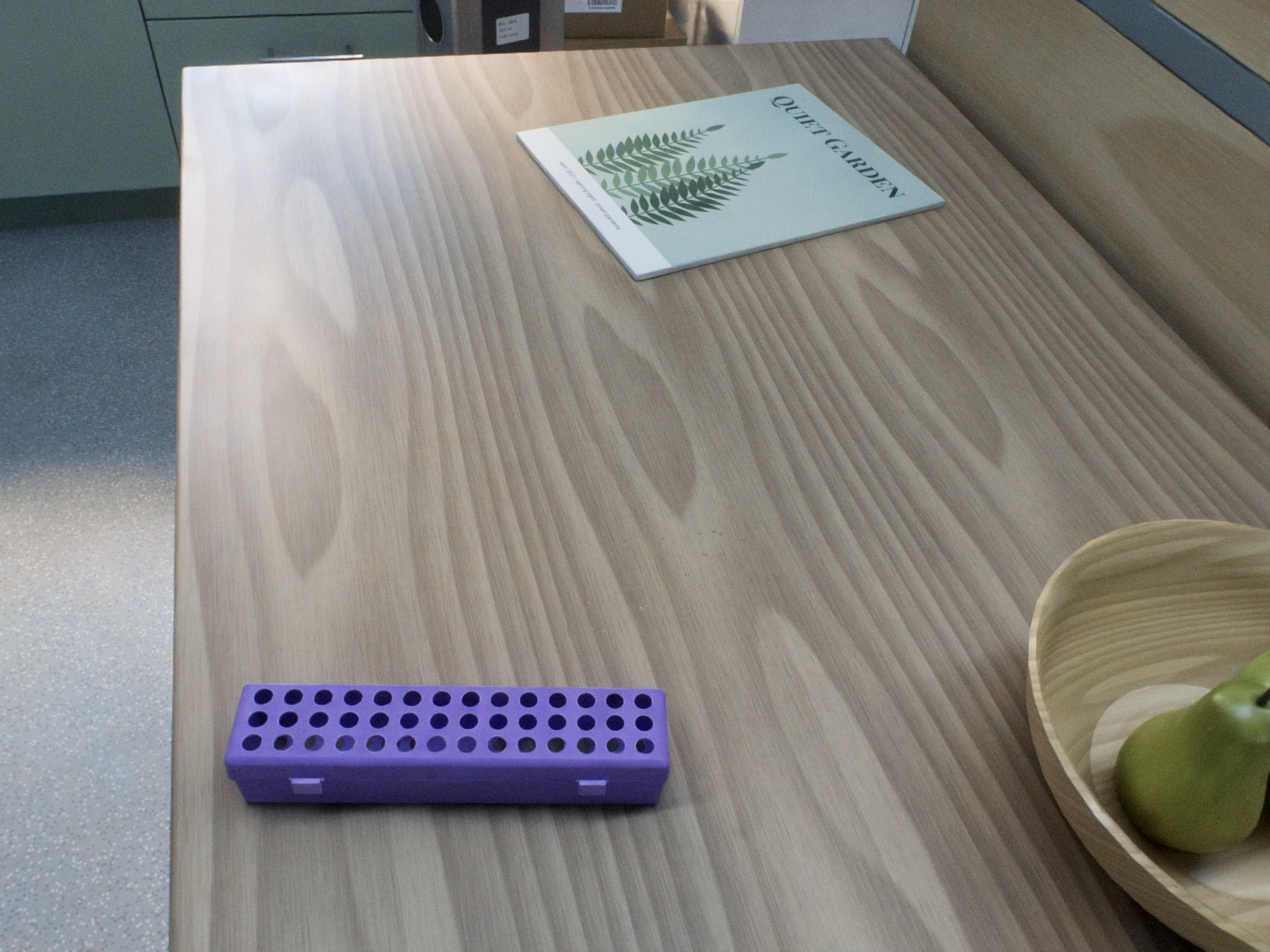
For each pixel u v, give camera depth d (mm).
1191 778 422
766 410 652
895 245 793
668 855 450
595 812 461
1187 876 454
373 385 638
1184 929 392
